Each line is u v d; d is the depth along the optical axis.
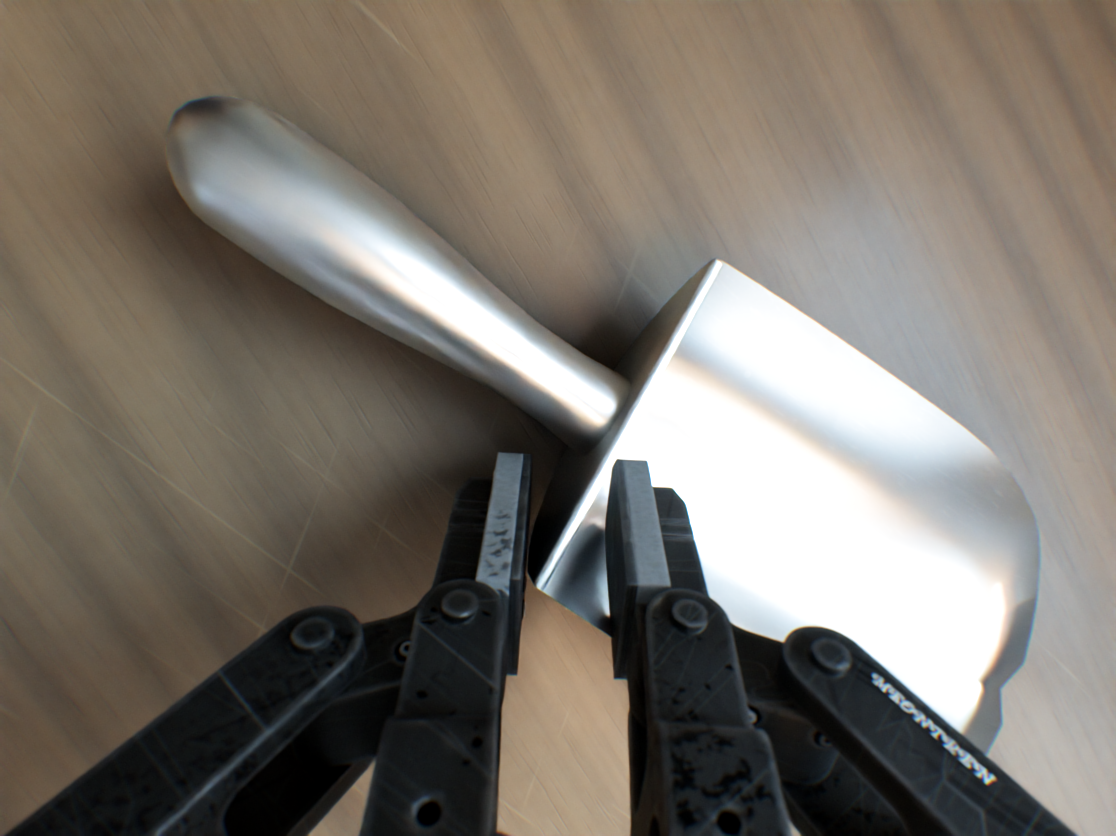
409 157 0.138
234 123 0.098
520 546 0.103
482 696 0.078
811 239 0.157
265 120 0.101
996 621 0.171
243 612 0.138
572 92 0.144
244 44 0.131
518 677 0.151
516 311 0.118
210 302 0.133
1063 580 0.178
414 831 0.060
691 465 0.151
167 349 0.132
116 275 0.129
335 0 0.133
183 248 0.131
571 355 0.121
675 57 0.148
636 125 0.147
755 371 0.144
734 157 0.152
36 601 0.130
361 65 0.135
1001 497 0.152
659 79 0.147
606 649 0.154
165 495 0.134
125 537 0.133
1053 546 0.176
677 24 0.147
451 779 0.065
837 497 0.157
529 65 0.142
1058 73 0.167
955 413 0.168
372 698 0.084
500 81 0.141
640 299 0.150
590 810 0.156
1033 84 0.165
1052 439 0.174
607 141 0.146
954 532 0.162
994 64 0.163
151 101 0.128
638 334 0.150
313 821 0.086
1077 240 0.171
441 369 0.142
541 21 0.141
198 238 0.132
